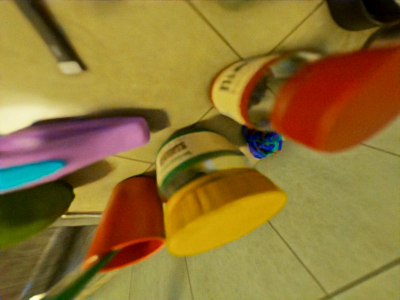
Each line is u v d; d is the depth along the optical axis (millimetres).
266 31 123
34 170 67
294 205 176
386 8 121
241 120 94
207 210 63
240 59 130
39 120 104
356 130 56
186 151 105
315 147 57
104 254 98
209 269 198
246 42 123
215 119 161
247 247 183
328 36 149
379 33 163
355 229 133
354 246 128
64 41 85
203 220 60
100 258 95
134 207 127
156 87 119
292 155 215
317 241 145
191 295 193
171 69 114
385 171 142
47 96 97
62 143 77
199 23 103
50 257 312
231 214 68
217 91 107
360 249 125
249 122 85
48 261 306
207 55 118
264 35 125
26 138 86
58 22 80
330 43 155
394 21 137
